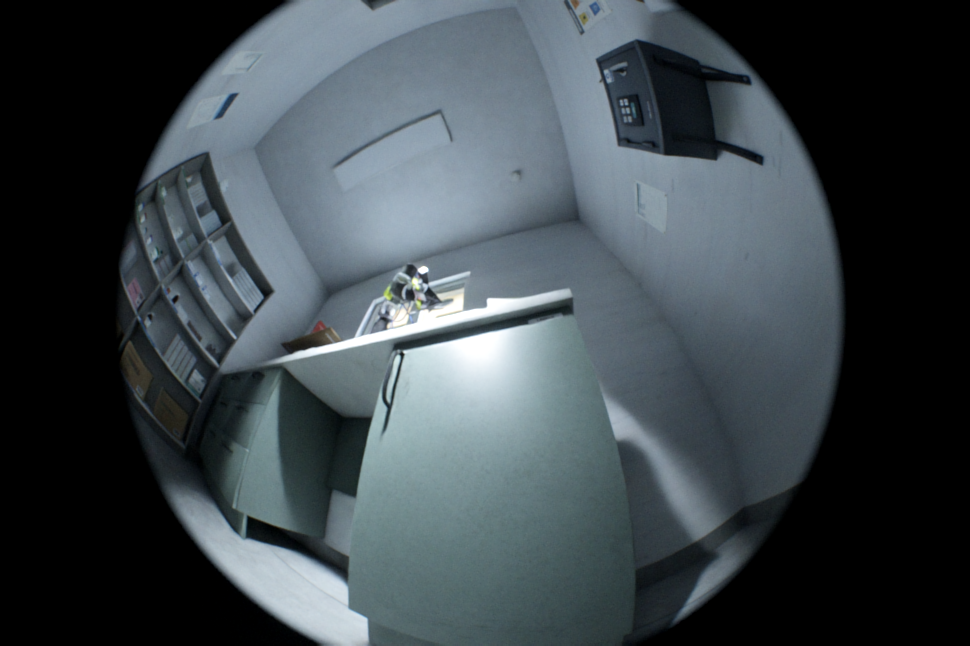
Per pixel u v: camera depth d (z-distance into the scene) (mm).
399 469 368
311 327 2254
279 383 755
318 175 1758
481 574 190
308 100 1159
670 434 613
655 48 161
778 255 211
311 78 897
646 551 323
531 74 1231
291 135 1374
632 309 1135
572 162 1717
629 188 1007
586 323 1181
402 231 2267
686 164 496
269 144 1348
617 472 260
